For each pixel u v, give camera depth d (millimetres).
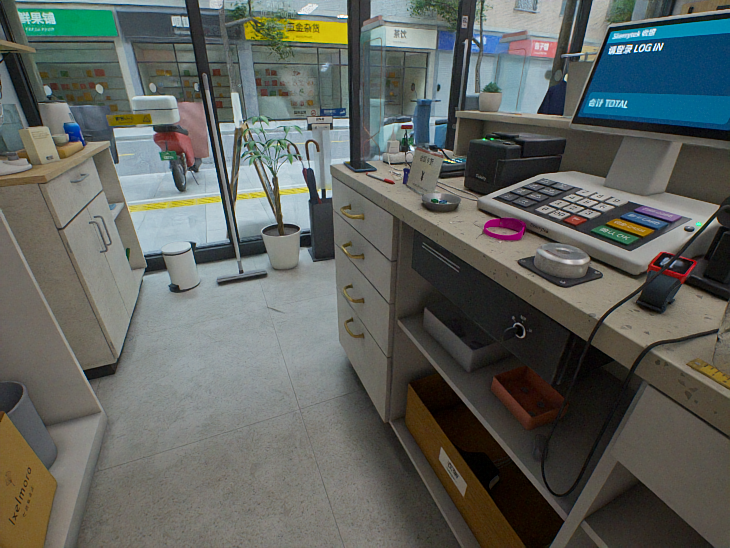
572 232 565
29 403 1015
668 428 344
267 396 1433
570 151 1066
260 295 2144
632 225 538
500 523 757
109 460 1167
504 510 932
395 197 847
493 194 751
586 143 1013
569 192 686
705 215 532
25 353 1083
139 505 1038
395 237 878
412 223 758
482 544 847
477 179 863
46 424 1213
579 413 696
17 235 1155
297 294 2156
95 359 1452
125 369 1563
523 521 906
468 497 870
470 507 870
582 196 658
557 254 483
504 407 712
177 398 1418
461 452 1011
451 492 954
